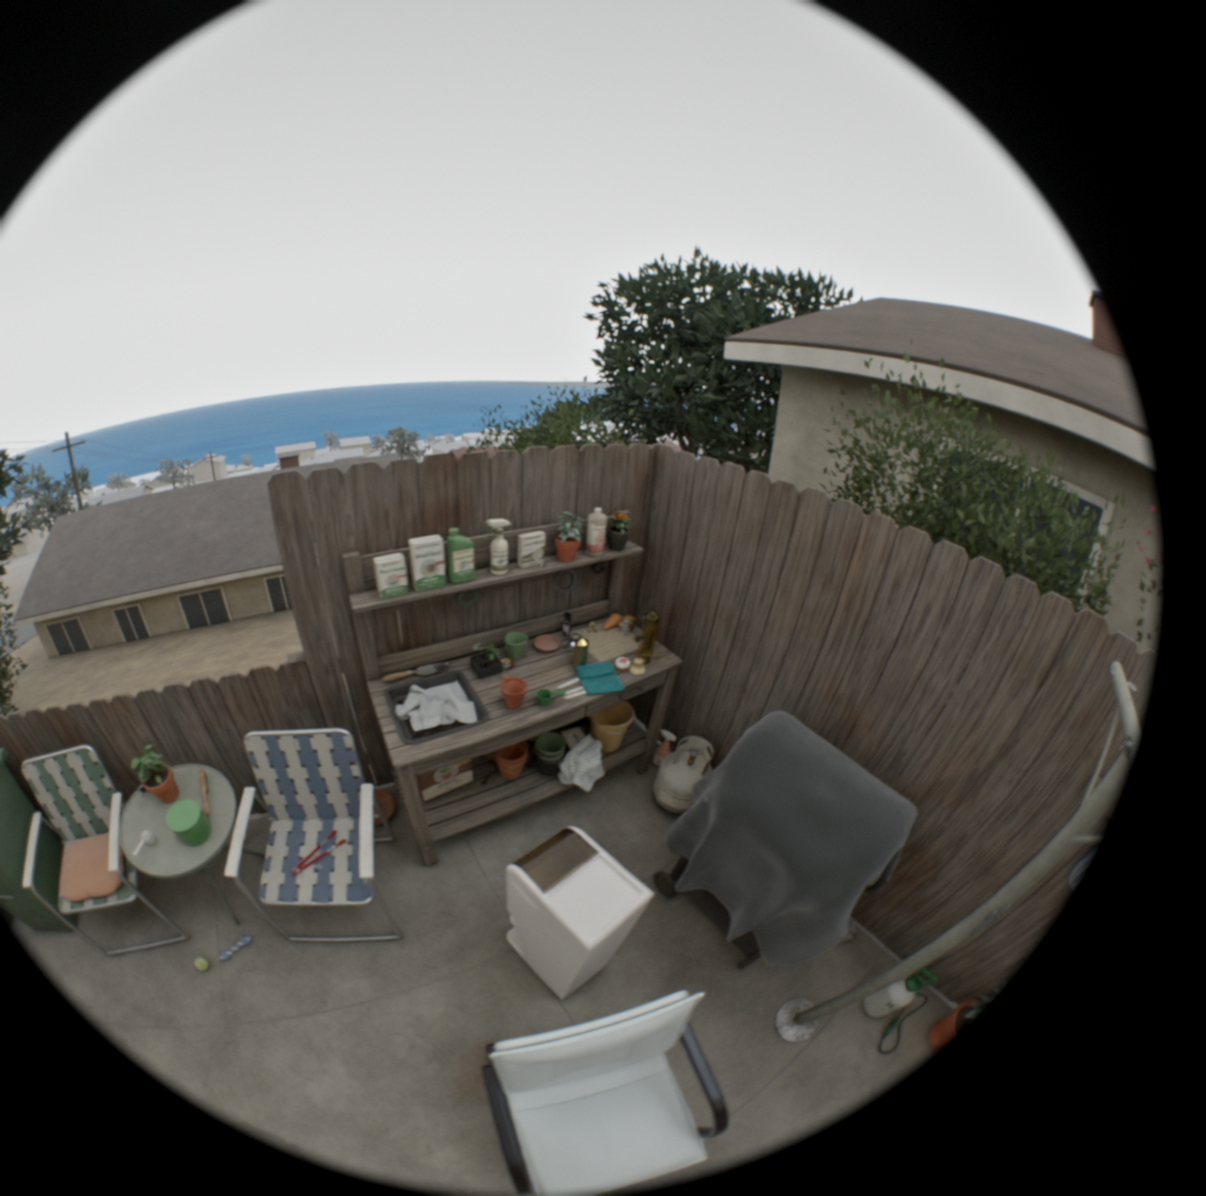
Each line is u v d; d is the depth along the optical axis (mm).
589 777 2001
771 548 1663
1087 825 248
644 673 1910
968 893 780
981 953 610
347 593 1683
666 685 2043
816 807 1012
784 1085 643
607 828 2005
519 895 1070
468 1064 896
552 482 1956
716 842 1203
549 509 2004
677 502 2117
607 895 962
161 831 1107
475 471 1756
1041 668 684
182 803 1159
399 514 1667
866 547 1269
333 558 1600
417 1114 664
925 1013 655
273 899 1145
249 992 978
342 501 1534
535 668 1938
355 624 1669
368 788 1518
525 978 1268
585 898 956
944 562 1001
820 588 1475
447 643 1944
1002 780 770
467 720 1664
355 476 1524
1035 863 347
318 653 1713
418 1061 883
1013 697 774
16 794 859
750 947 1209
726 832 1175
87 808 1089
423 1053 919
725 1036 931
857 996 688
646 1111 523
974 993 534
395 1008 1086
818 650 1512
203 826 1142
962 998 576
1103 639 476
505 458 1797
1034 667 709
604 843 1920
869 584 1277
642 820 2042
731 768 1267
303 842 1425
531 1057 519
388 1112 650
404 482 1627
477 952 1372
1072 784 507
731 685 1974
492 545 1762
